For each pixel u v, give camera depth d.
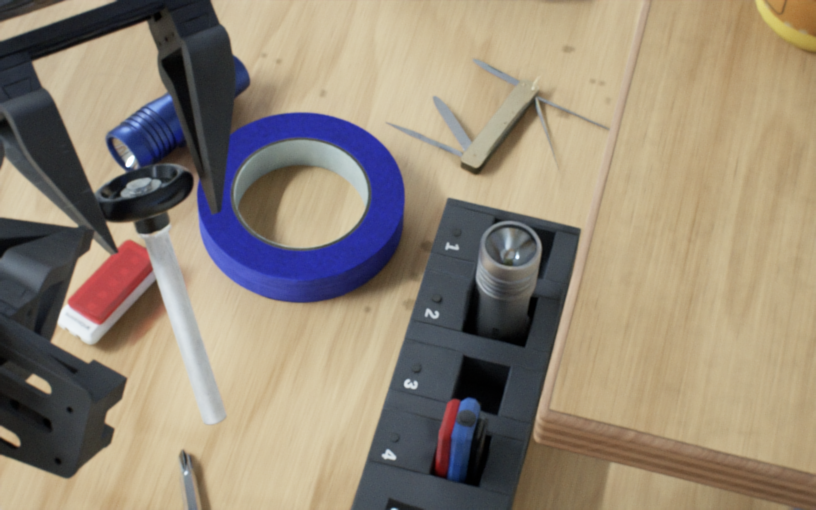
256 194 1.132
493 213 1.079
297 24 1.209
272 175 1.141
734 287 0.552
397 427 0.999
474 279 1.018
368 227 1.092
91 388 0.685
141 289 1.077
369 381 1.062
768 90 0.595
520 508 1.021
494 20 1.217
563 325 0.544
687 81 0.596
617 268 0.555
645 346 0.540
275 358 1.068
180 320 0.849
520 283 0.989
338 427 1.045
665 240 0.561
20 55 0.785
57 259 0.736
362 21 1.212
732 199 0.570
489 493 0.978
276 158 1.135
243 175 1.119
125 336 1.073
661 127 0.585
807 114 0.590
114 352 1.067
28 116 0.776
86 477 1.022
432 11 1.219
